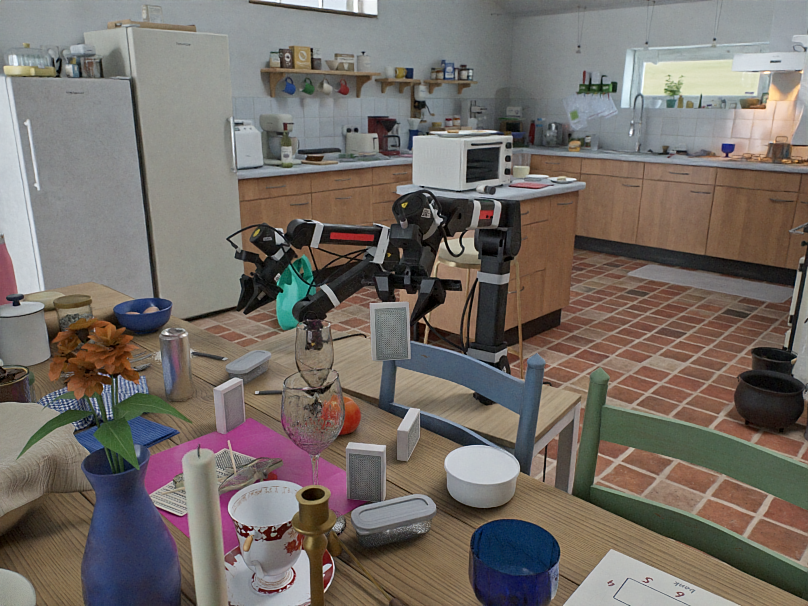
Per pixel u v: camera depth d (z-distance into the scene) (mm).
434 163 3505
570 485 1608
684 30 5804
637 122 6089
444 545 955
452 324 3646
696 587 876
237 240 4327
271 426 1295
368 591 865
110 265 3766
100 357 672
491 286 1420
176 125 3870
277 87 5075
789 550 2135
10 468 879
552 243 3855
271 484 883
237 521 799
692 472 2575
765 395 2816
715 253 5445
